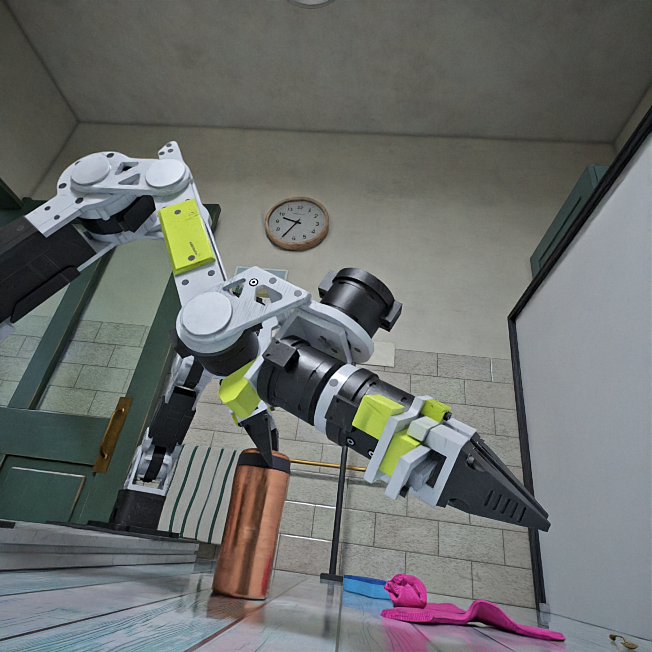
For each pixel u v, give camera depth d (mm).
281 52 1966
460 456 242
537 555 1122
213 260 375
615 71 1854
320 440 1478
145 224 478
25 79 2071
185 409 885
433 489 245
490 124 2146
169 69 2109
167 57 2057
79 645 220
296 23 1849
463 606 850
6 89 1973
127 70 2142
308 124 2280
